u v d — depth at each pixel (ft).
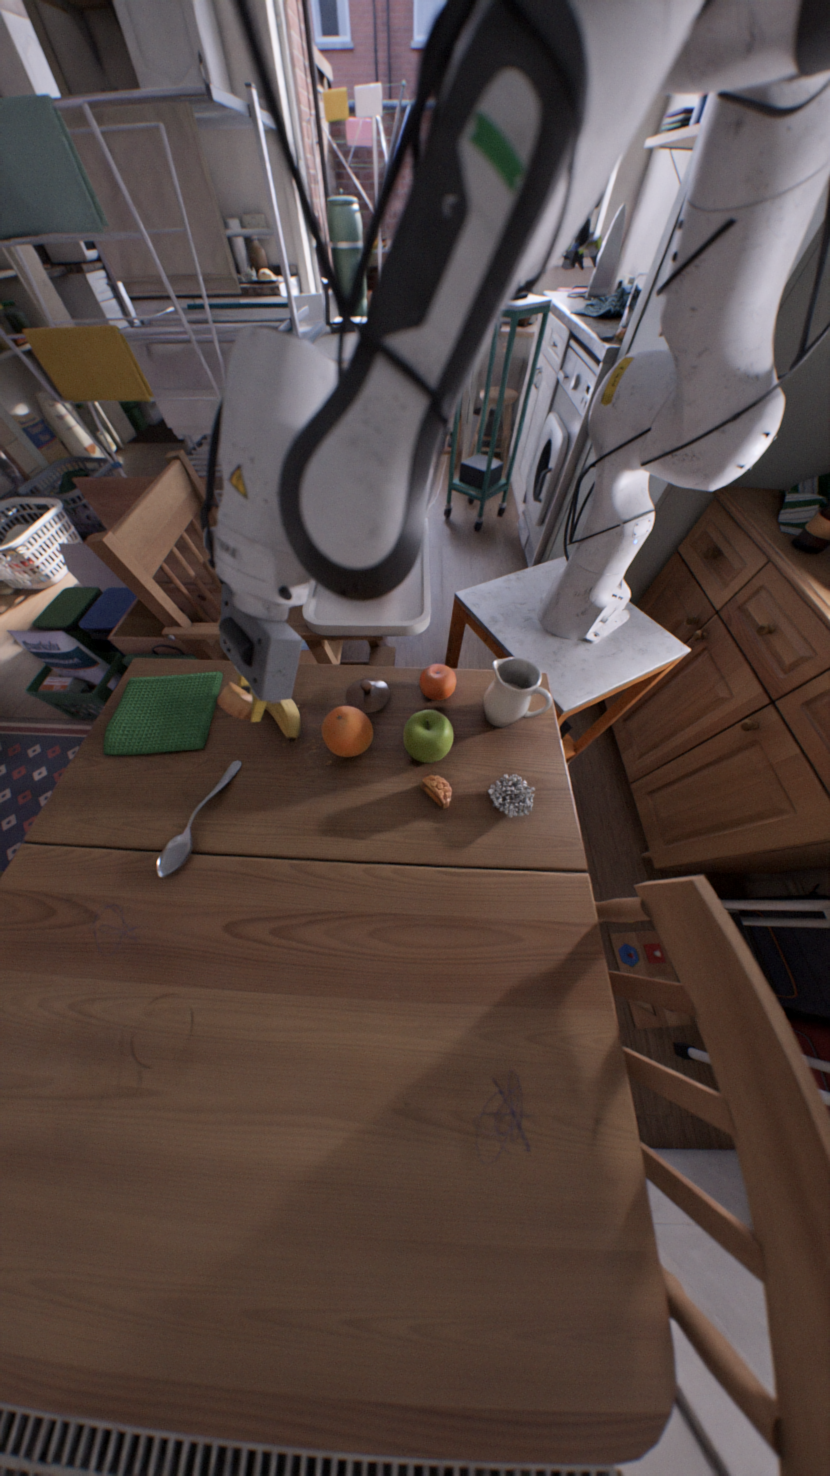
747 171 0.724
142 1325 0.750
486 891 1.261
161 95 2.302
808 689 1.989
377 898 1.247
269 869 1.297
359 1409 0.695
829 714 1.877
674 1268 1.611
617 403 1.363
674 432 1.248
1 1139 0.909
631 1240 0.827
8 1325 0.740
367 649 5.292
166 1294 0.777
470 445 8.899
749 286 0.889
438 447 0.598
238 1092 0.974
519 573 2.605
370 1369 0.725
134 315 3.964
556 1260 0.812
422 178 0.418
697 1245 1.756
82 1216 0.840
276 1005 1.082
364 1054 1.022
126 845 1.339
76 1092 0.966
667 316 1.028
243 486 0.777
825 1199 0.632
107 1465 0.689
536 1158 0.907
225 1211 0.852
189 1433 0.673
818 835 1.903
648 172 5.422
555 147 0.411
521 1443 0.670
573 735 4.500
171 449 9.311
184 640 2.197
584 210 0.554
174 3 4.031
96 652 4.354
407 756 1.551
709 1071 2.782
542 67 0.374
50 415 7.521
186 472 2.169
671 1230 1.844
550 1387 0.710
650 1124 2.621
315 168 9.230
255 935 1.183
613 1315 0.764
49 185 1.960
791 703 2.083
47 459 7.492
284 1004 1.084
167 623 2.063
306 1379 0.716
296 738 1.519
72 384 3.034
